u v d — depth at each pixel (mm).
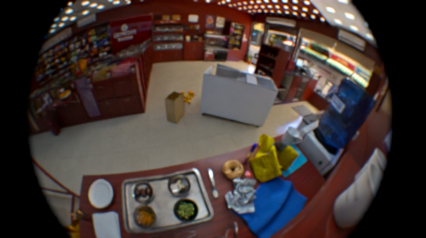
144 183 399
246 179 448
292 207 356
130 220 278
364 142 321
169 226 295
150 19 3457
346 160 127
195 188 427
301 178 467
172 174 444
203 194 400
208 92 1900
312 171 493
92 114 1674
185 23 4335
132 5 2944
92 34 2684
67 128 1428
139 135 1691
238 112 1982
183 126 1956
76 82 1205
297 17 2783
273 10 3159
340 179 101
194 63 4868
